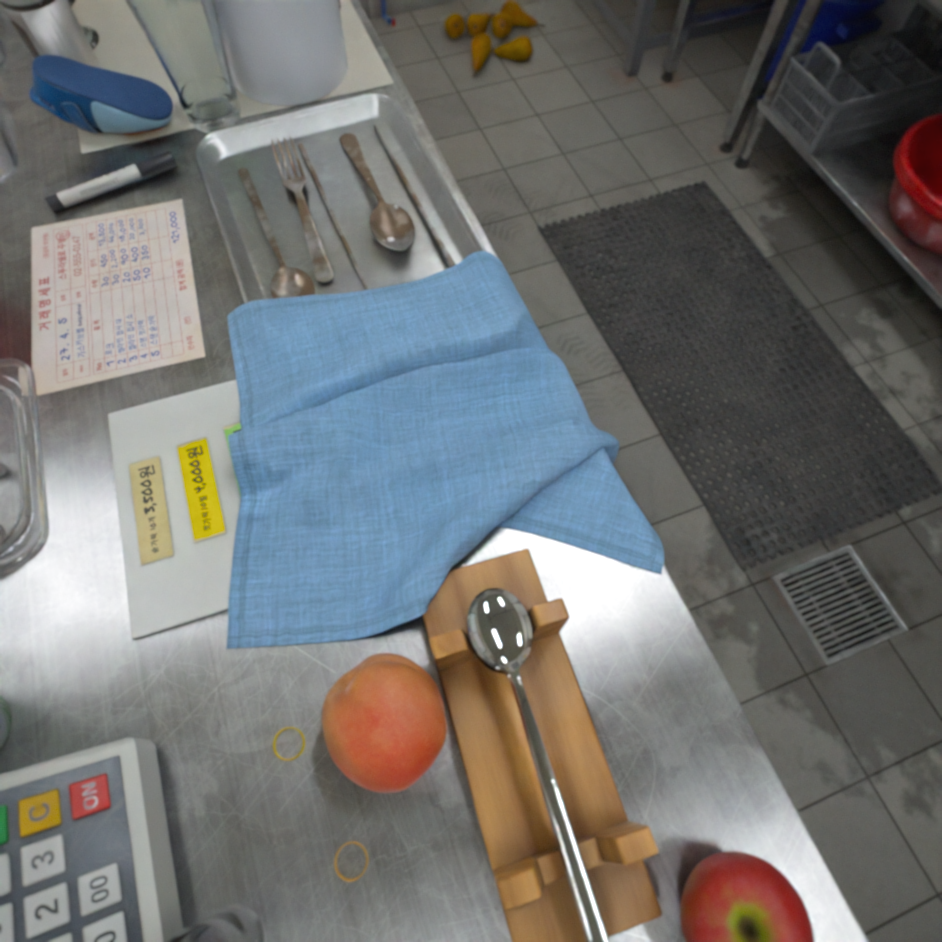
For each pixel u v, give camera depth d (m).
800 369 1.587
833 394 1.568
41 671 0.442
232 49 0.676
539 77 2.126
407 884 0.388
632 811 0.407
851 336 1.650
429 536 0.475
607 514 0.496
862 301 1.703
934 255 1.509
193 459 0.511
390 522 0.492
